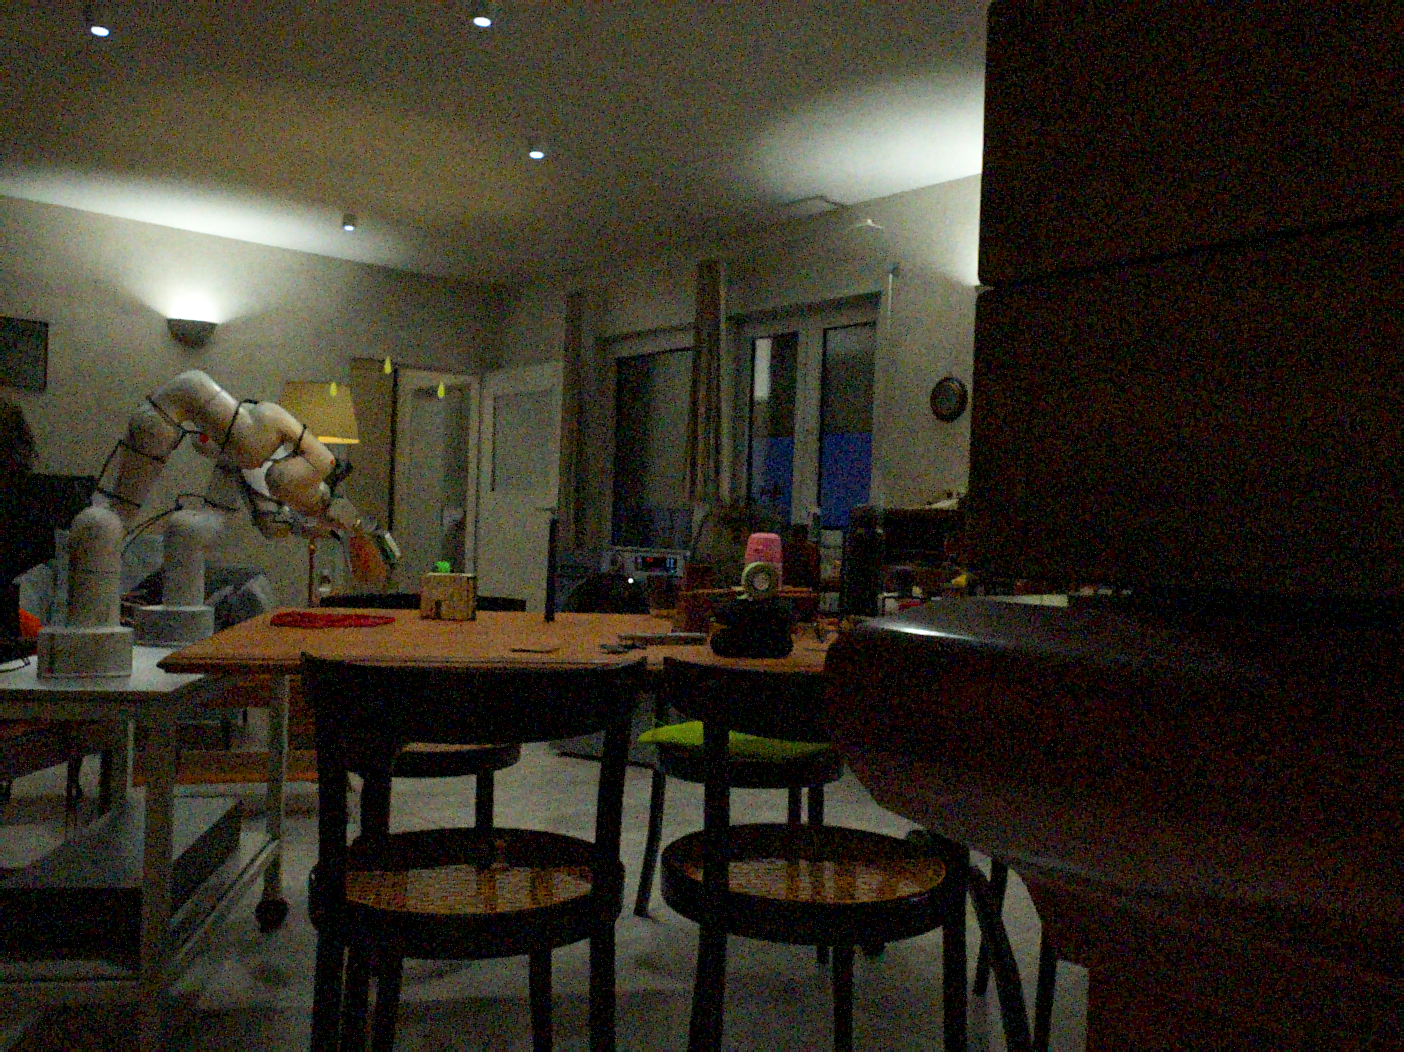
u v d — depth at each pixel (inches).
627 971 98.66
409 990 93.01
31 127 211.46
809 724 60.93
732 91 181.86
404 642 72.51
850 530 87.92
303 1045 82.68
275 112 198.90
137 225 276.06
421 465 384.67
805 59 168.57
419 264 313.13
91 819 135.24
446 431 426.26
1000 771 5.67
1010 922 114.98
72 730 109.56
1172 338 5.97
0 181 247.54
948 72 171.38
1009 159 6.81
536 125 200.63
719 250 271.44
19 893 75.75
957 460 219.85
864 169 218.14
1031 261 6.69
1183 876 5.18
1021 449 6.71
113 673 77.35
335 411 225.53
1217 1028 5.95
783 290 255.66
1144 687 5.14
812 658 71.90
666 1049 84.15
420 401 383.76
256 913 105.67
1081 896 6.20
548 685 58.21
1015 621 5.96
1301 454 5.44
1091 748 5.30
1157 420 6.03
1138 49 6.17
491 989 93.81
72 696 71.50
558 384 308.32
